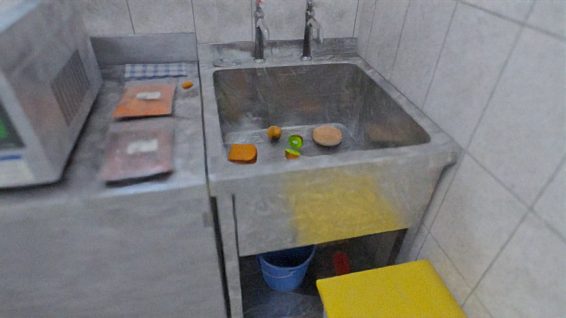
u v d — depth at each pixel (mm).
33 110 587
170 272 863
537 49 610
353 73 1260
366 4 1210
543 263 647
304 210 824
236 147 1180
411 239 1053
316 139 1249
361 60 1264
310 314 1201
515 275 713
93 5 1040
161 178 690
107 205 659
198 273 893
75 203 639
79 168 705
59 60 715
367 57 1249
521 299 706
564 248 603
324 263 1362
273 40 1228
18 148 586
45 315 850
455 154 821
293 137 1219
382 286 931
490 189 753
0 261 708
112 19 1076
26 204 618
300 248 1318
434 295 916
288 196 781
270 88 1239
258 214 794
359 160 760
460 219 859
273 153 1211
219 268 933
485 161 757
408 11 972
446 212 910
